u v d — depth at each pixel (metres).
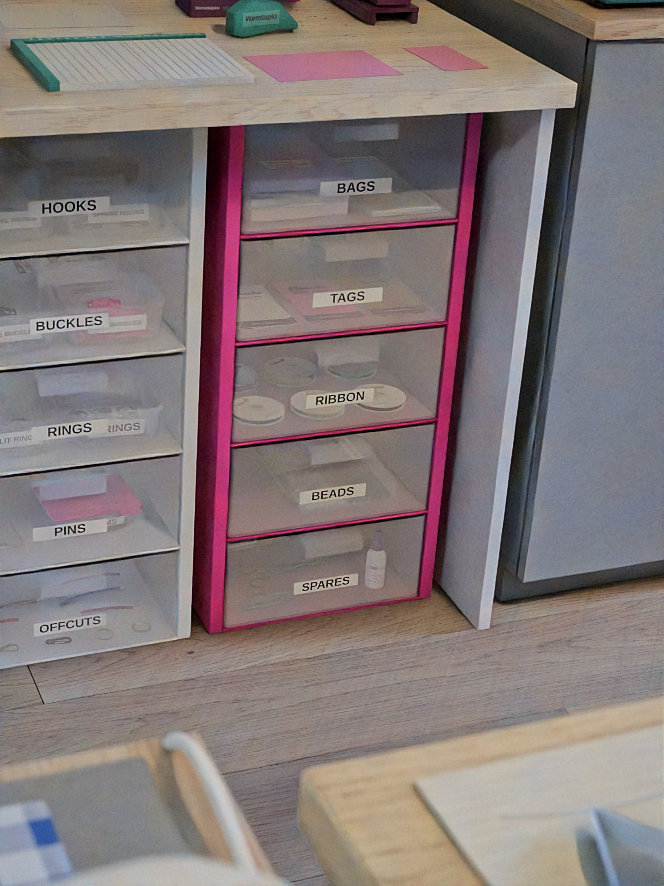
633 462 2.236
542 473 2.185
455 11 2.240
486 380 2.154
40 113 1.685
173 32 1.985
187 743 0.755
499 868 0.716
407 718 2.079
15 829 0.702
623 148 2.012
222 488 2.121
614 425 2.195
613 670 2.201
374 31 2.053
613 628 2.289
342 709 2.087
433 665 2.184
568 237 2.044
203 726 2.038
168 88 1.776
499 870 0.715
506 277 2.073
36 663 2.133
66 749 1.982
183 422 2.059
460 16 2.229
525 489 2.216
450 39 2.043
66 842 0.698
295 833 1.878
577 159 2.004
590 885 0.711
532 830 0.740
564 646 2.243
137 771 0.742
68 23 1.988
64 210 1.878
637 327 2.139
